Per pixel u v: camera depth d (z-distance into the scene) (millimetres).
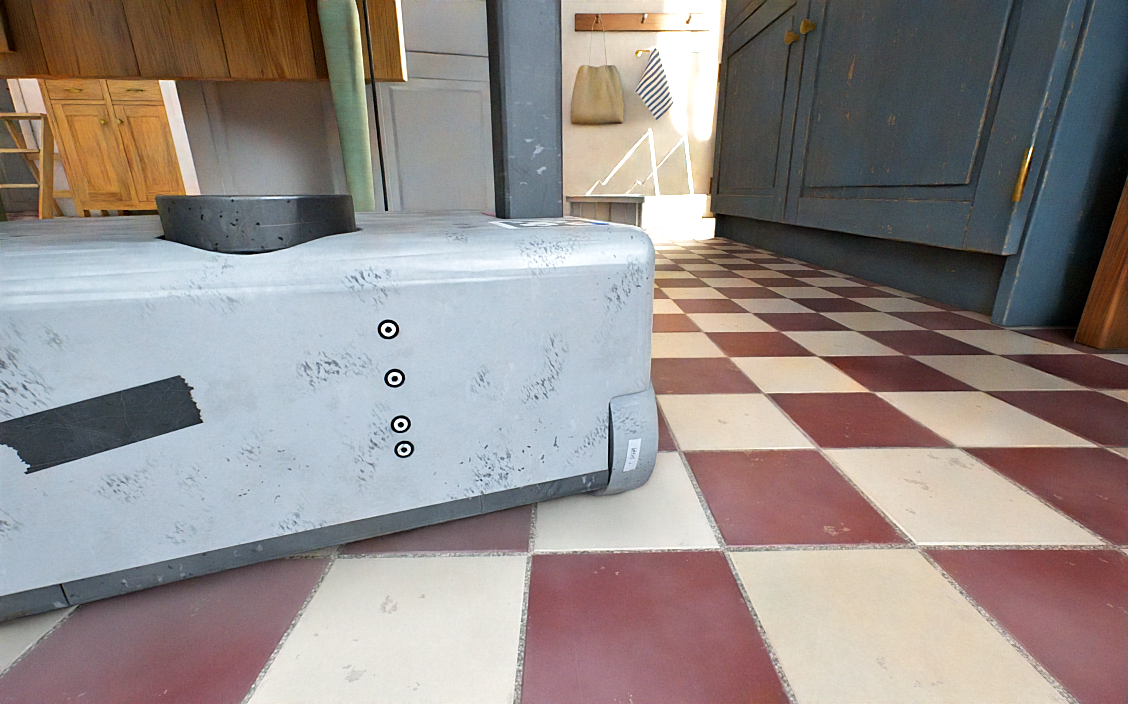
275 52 964
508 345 215
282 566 242
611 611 215
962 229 691
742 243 1670
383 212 401
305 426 195
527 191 295
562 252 215
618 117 2954
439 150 1307
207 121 1144
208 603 221
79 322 162
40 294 158
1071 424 386
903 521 273
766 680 185
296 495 202
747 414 403
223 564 200
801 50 1142
